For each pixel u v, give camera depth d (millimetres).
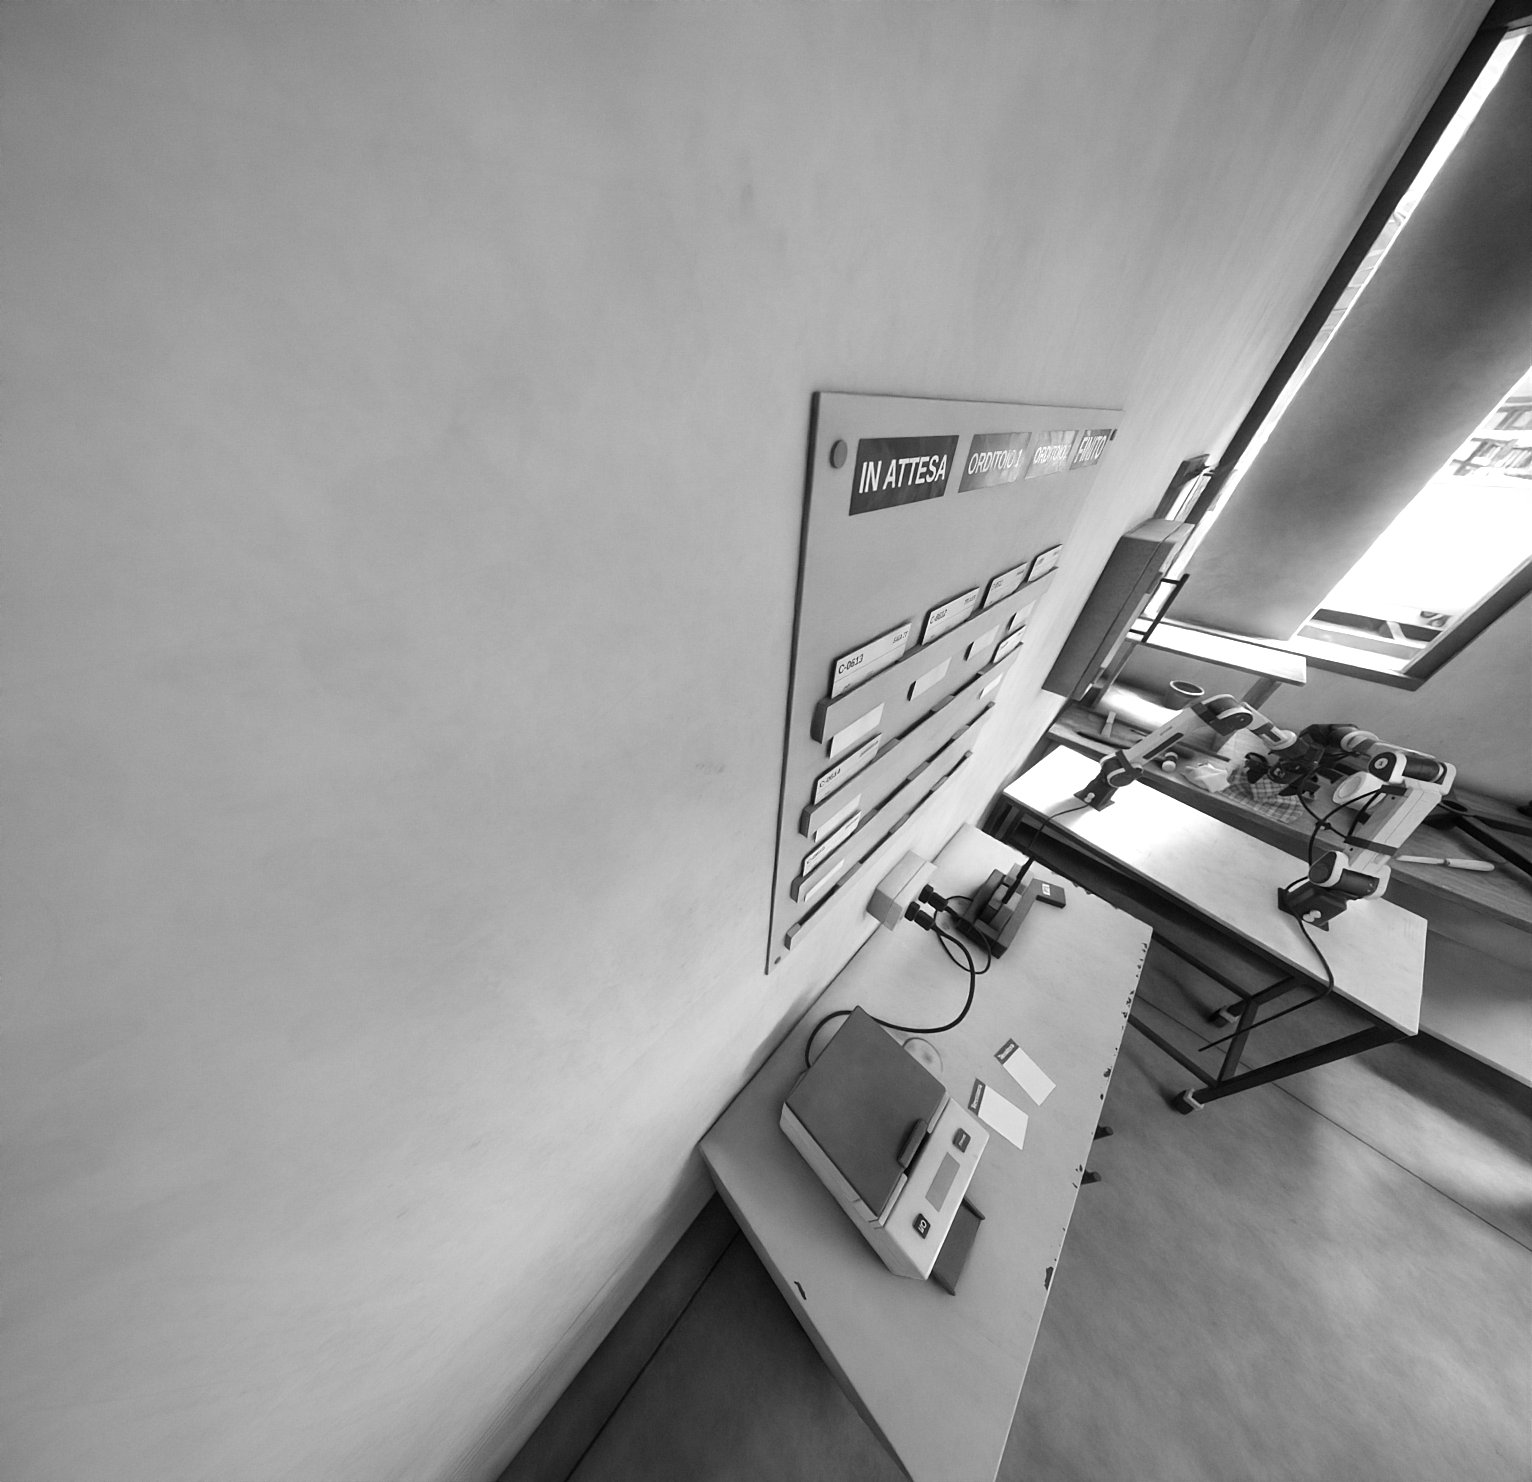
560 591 130
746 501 163
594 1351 974
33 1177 107
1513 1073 1261
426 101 75
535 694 140
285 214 70
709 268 117
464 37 74
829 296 147
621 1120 385
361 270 78
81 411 66
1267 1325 1019
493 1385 502
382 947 144
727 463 149
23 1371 127
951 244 174
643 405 122
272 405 78
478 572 113
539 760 152
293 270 73
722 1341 992
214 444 76
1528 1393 952
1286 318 999
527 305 96
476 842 150
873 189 140
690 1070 464
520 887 174
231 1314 172
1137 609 873
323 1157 168
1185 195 307
